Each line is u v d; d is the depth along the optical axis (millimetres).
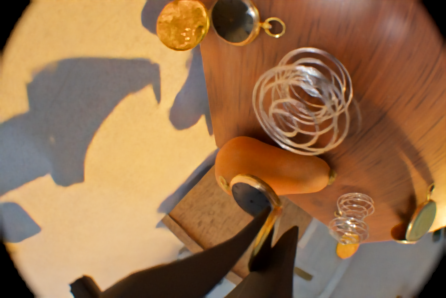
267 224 60
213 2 76
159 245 422
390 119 51
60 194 83
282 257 55
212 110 196
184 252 275
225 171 141
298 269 1131
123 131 130
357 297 510
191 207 285
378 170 76
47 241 63
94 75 76
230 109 167
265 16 66
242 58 104
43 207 62
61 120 67
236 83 130
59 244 83
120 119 120
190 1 67
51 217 73
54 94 53
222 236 256
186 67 150
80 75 66
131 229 231
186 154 258
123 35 76
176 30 79
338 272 1003
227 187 113
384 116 54
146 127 154
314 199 173
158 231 347
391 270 395
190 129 226
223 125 205
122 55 87
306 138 118
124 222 202
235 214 277
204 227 265
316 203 176
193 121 221
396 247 527
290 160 121
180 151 238
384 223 91
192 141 250
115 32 69
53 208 76
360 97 61
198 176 357
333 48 55
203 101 212
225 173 141
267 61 92
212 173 321
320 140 107
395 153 57
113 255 213
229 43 92
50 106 53
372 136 68
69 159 86
